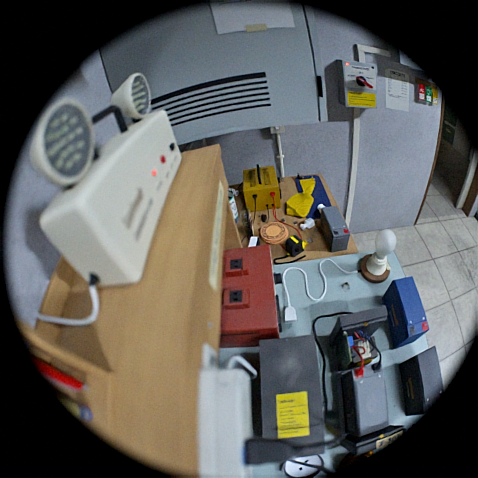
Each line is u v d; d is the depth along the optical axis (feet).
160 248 0.727
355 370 1.081
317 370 1.053
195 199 0.884
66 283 0.652
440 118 2.788
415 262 4.467
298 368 1.086
